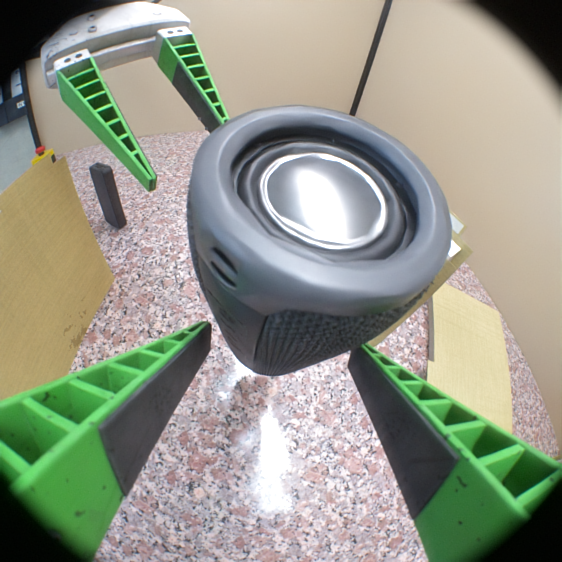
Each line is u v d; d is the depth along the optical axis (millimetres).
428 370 322
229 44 545
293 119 61
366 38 598
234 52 575
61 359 234
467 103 427
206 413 269
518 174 368
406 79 579
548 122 242
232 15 458
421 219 52
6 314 140
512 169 380
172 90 618
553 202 300
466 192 529
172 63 109
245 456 245
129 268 373
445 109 500
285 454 254
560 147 239
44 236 184
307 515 208
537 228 355
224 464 235
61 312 232
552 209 306
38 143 502
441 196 54
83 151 612
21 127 635
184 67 106
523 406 325
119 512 163
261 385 304
